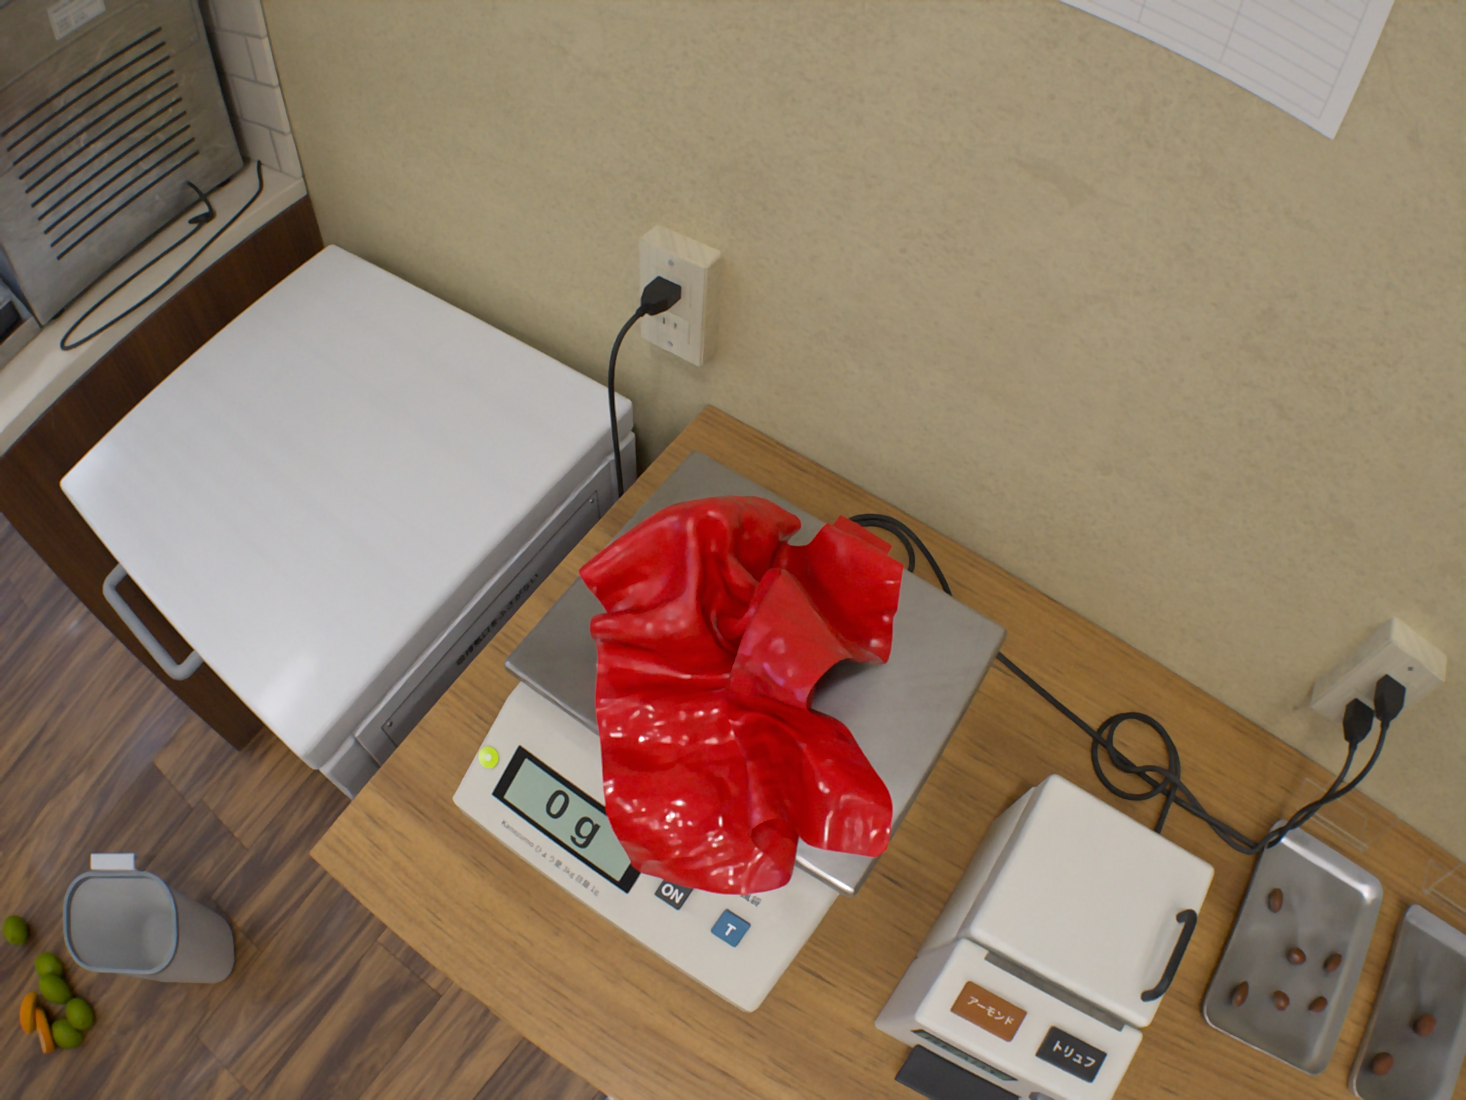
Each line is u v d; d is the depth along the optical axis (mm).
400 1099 1169
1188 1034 550
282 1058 1176
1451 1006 531
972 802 660
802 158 588
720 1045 551
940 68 473
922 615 623
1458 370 378
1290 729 681
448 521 774
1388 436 444
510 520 779
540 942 585
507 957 576
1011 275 559
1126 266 498
